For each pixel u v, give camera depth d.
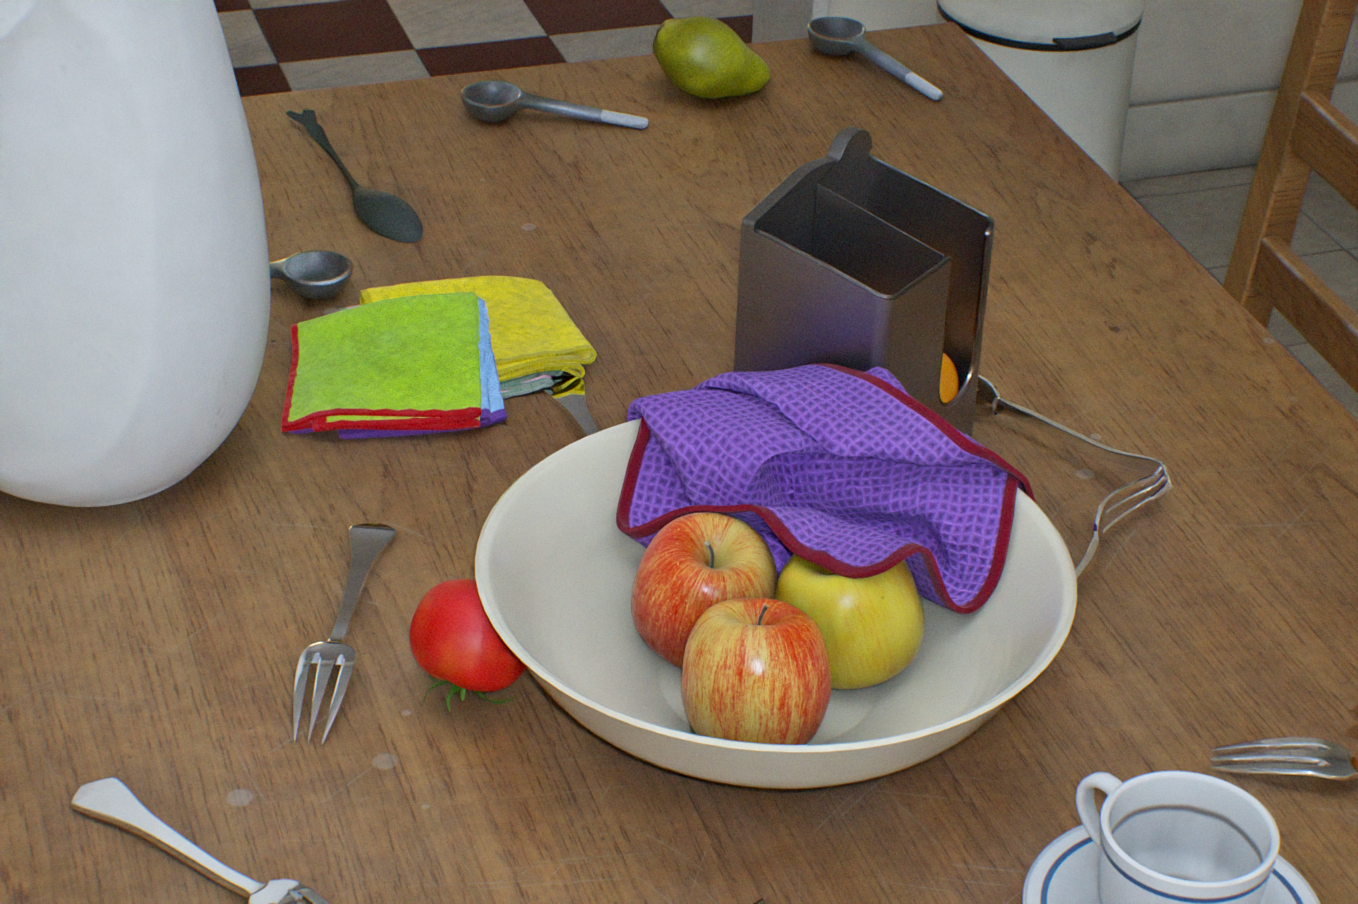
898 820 1.312
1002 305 1.754
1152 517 1.547
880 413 1.416
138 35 1.371
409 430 1.594
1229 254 3.453
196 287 1.438
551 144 1.935
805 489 1.440
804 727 1.302
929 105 2.012
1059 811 1.322
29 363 1.436
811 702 1.299
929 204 1.543
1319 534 1.538
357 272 1.764
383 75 3.831
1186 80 3.578
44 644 1.410
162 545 1.491
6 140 1.383
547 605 1.374
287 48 3.900
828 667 1.313
